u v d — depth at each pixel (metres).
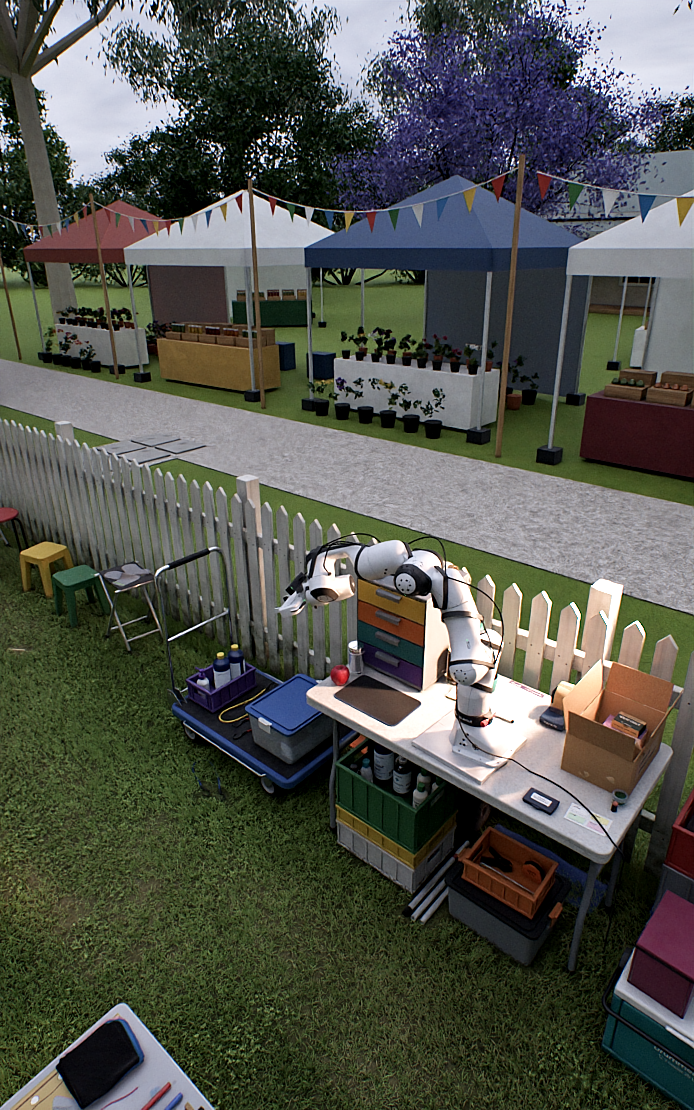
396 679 2.693
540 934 2.270
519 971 2.327
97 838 2.881
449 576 2.115
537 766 2.238
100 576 4.204
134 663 4.104
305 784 3.160
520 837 2.842
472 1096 2.007
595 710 2.353
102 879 2.703
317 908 2.572
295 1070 2.069
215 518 3.867
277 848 2.839
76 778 3.200
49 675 3.983
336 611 3.377
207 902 2.606
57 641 4.309
